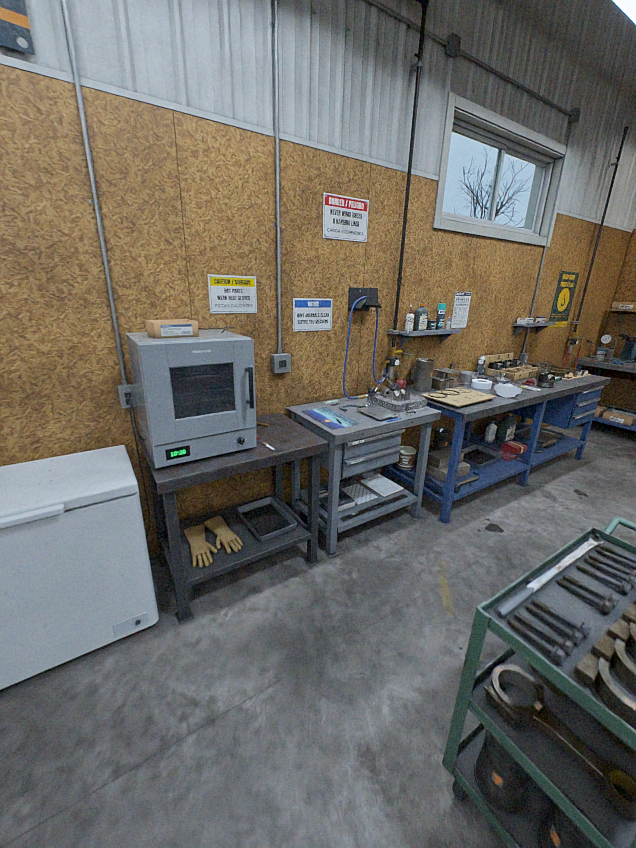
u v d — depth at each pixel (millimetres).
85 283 1698
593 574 1128
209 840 1131
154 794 1231
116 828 1152
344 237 2362
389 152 2384
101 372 1840
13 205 1493
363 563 2304
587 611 1011
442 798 1239
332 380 2656
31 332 1644
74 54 1449
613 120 3639
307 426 2451
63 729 1406
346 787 1260
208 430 1709
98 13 1478
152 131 1668
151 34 1584
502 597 1043
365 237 2448
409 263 2727
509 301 3556
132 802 1211
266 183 2006
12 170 1463
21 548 1390
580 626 926
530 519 2800
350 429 2121
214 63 1736
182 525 2251
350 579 2174
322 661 1687
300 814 1192
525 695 1100
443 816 1196
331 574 2209
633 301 4623
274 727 1428
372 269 2560
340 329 2562
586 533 1308
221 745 1368
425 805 1220
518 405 2725
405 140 2423
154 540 2264
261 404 2394
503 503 3007
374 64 2139
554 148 3231
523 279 3576
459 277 3069
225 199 1918
